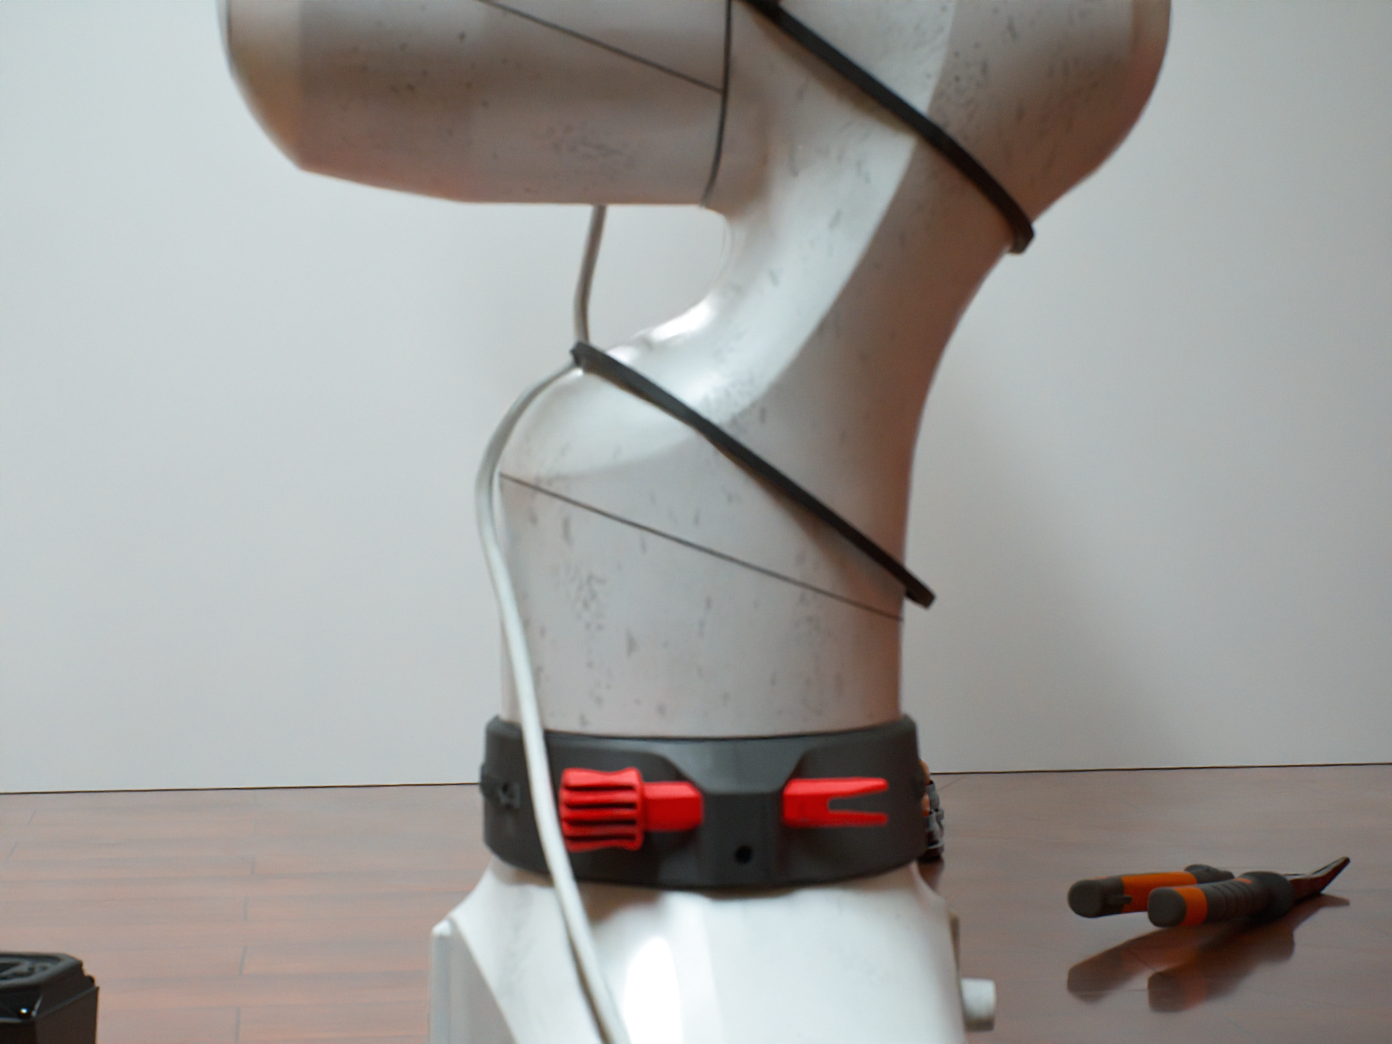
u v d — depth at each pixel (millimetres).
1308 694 2041
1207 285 2017
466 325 1948
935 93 747
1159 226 2010
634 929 726
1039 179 774
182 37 1914
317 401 1937
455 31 732
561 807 726
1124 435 2014
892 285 753
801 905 733
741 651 746
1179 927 1438
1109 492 2014
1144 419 2015
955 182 755
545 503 761
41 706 1921
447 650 1956
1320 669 2041
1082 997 1275
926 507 1997
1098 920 1458
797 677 752
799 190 753
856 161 748
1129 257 2009
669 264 1965
